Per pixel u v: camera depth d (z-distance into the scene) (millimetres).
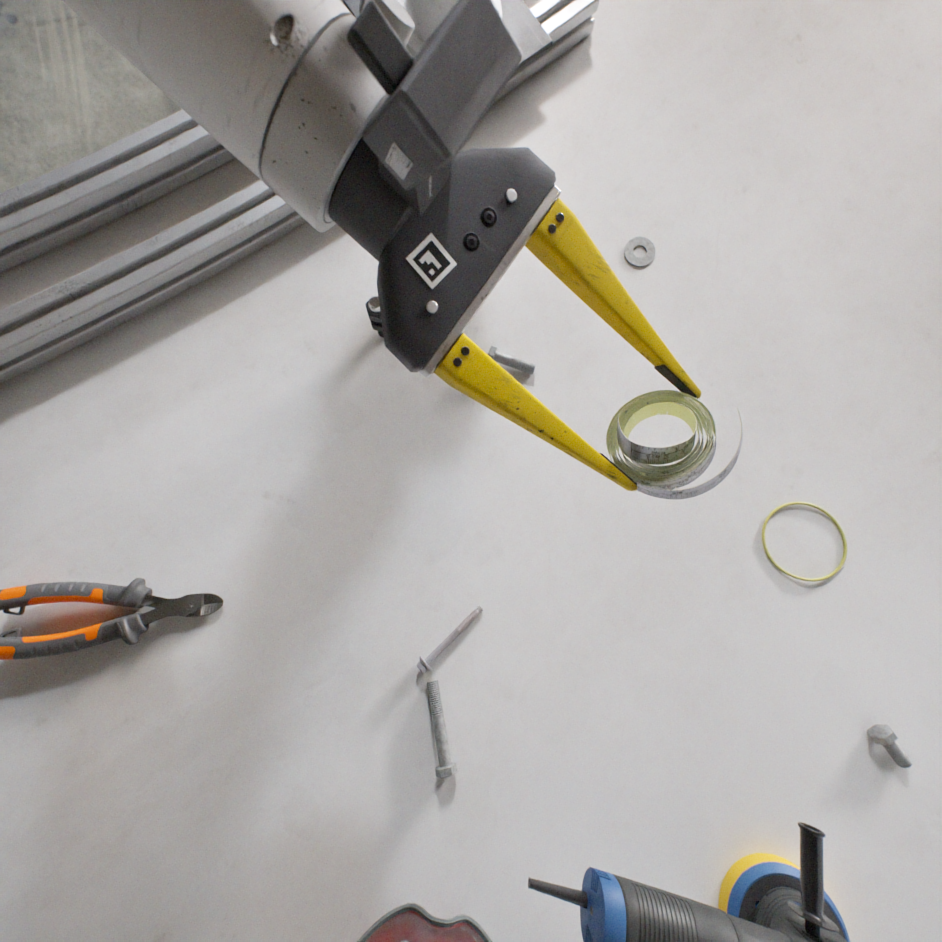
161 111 1534
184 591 600
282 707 579
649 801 572
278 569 607
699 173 723
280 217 663
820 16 769
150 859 552
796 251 704
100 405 639
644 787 574
